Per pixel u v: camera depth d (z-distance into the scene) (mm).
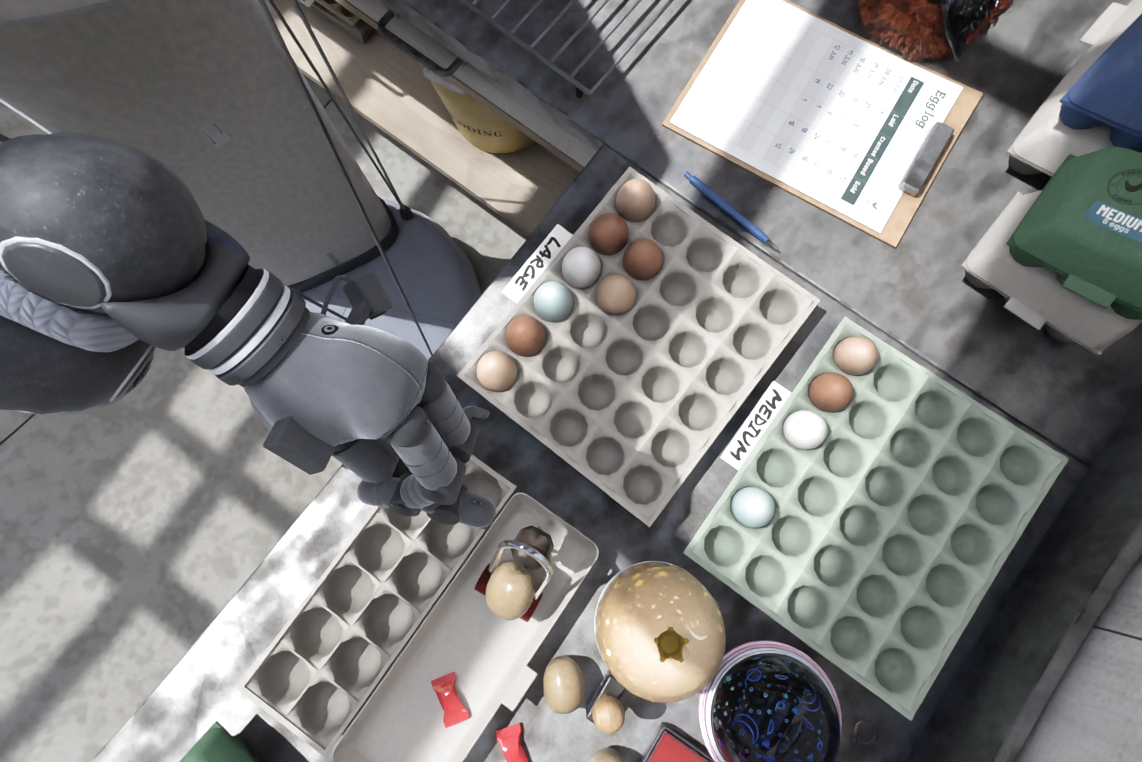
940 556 649
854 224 741
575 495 690
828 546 664
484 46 790
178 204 296
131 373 359
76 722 1476
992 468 663
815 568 671
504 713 651
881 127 761
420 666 657
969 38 782
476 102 1194
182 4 775
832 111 765
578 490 691
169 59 821
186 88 865
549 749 645
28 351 320
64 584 1527
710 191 744
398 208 1510
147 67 818
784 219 747
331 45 1468
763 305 723
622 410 698
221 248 334
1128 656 550
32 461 1580
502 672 656
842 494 662
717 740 585
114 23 763
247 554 1536
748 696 568
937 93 768
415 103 1441
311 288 1466
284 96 963
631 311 699
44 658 1500
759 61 778
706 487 691
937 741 622
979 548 668
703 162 761
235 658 663
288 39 1471
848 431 673
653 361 688
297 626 646
